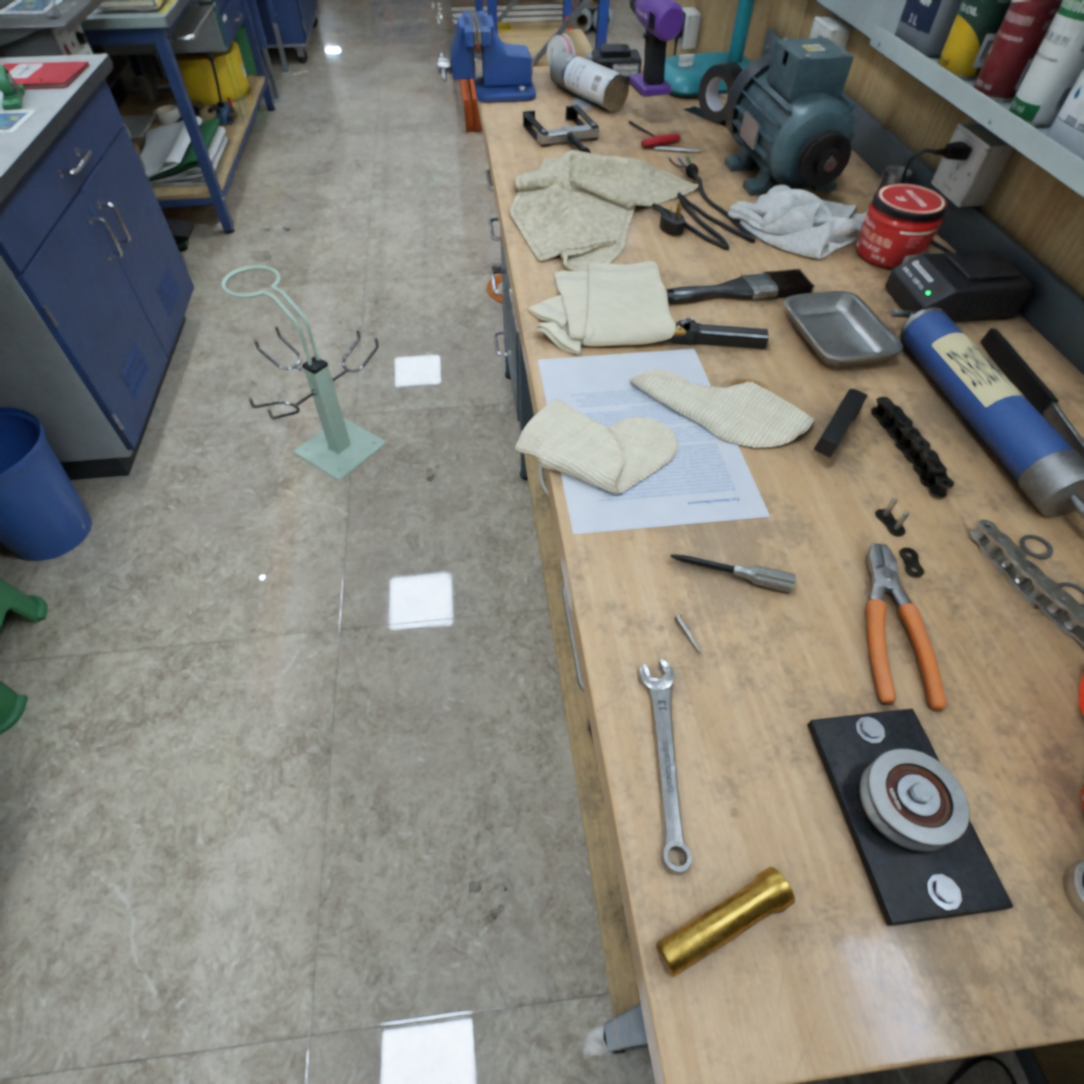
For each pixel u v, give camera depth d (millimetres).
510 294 1141
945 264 915
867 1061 414
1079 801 514
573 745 1227
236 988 1153
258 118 3632
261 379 2207
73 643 1580
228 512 1840
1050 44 768
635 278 965
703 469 739
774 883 454
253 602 1653
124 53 3033
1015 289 883
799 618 617
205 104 3298
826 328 904
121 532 1794
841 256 1030
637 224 1094
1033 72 792
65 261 1589
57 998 1143
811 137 1065
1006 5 857
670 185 1177
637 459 742
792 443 766
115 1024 1121
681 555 650
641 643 601
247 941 1197
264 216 2924
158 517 1828
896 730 539
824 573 650
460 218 2914
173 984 1156
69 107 1612
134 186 1971
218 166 2857
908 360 864
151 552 1752
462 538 1782
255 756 1409
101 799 1353
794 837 497
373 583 1690
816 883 477
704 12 1975
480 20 1389
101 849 1293
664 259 1024
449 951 1187
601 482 705
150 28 2264
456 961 1178
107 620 1620
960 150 962
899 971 444
